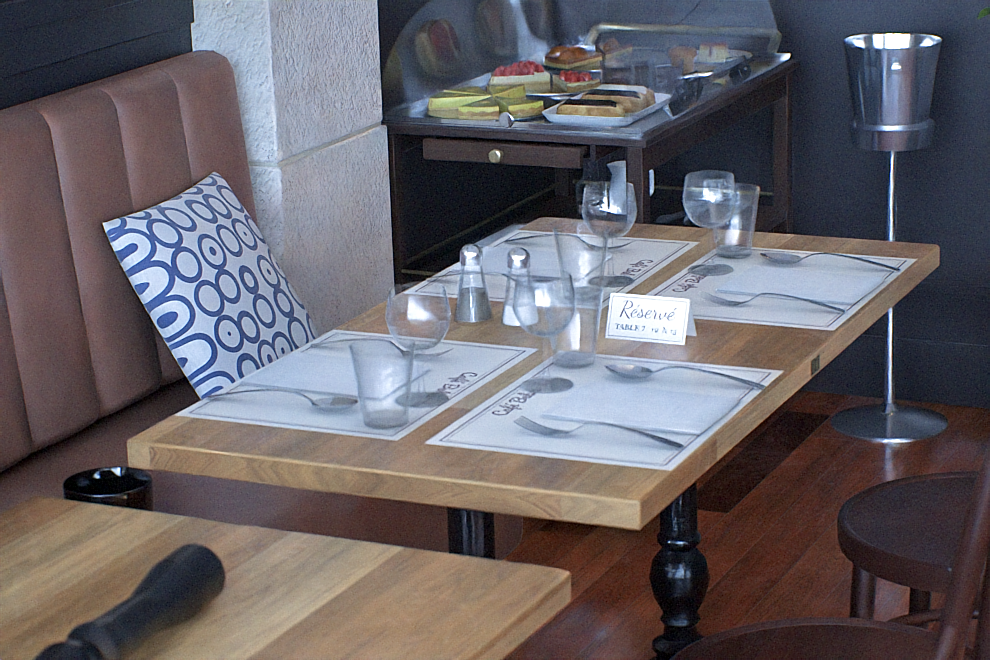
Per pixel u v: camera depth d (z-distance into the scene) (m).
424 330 3.340
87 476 3.411
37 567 2.529
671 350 3.207
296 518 3.483
